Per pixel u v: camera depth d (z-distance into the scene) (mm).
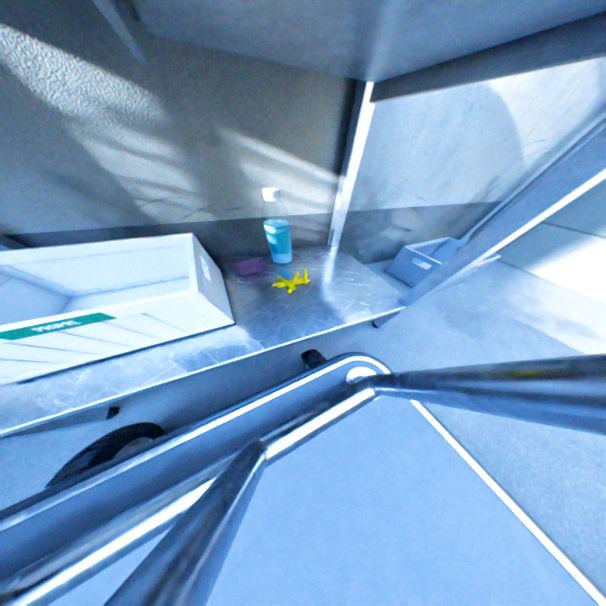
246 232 546
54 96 243
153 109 282
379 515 162
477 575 141
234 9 139
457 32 149
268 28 160
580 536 309
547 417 56
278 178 439
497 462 379
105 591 129
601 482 363
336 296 466
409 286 864
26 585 101
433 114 432
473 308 762
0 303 292
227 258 589
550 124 583
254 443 152
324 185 498
